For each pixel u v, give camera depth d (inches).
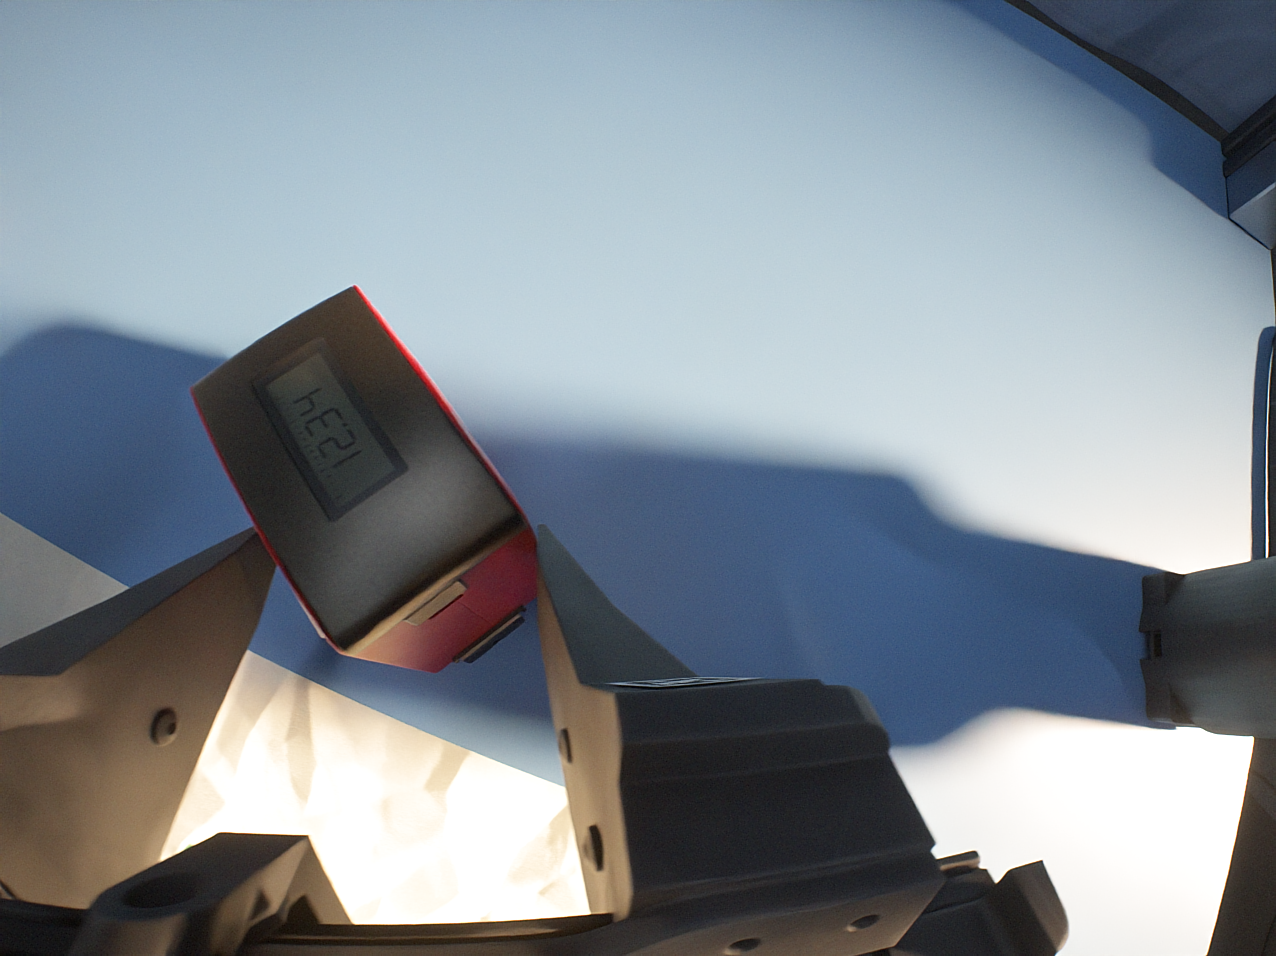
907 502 7.59
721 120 9.19
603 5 9.74
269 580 4.56
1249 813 40.81
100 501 6.06
